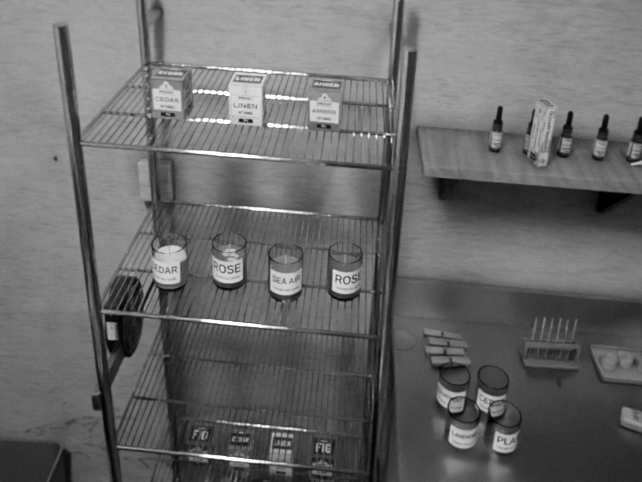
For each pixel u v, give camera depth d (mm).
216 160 1651
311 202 1677
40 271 1825
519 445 1422
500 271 1712
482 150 1470
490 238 1677
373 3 1470
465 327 1740
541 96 1524
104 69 1580
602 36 1460
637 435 1461
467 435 1371
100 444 2066
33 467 2052
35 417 2042
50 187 1718
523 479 1349
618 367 1634
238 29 1517
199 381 1935
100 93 1605
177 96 1175
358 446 1985
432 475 1346
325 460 1676
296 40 1517
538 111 1393
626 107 1518
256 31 1515
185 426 2008
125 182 1696
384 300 1170
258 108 1172
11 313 1891
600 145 1438
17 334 1919
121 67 1575
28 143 1673
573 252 1674
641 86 1497
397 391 1536
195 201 1701
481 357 1646
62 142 1665
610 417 1501
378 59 1519
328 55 1525
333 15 1488
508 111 1544
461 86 1529
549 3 1441
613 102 1516
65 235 1773
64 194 1723
